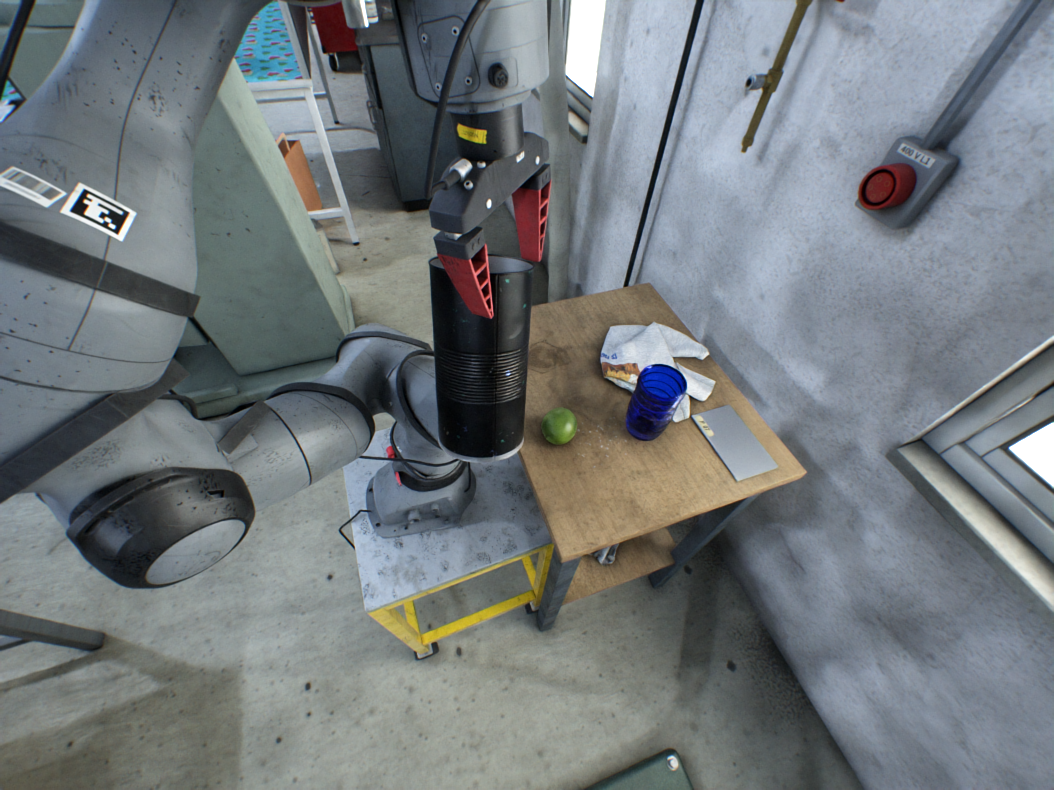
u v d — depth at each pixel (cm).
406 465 72.5
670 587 141.2
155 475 28.8
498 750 114.7
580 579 117.7
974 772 83.6
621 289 106.5
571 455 77.4
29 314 19.6
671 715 120.4
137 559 29.0
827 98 78.2
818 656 116.0
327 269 182.4
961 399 70.4
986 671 77.0
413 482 75.6
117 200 22.2
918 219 69.7
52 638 113.3
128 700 118.8
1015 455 70.2
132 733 114.5
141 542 28.7
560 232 171.1
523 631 132.1
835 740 117.8
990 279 63.2
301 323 166.5
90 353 21.8
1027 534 70.1
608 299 104.1
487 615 116.0
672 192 124.8
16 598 133.4
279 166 147.4
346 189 290.7
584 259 191.6
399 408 57.0
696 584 142.0
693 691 124.0
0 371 20.3
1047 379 63.3
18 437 22.4
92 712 117.0
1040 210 56.6
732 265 110.1
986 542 70.1
